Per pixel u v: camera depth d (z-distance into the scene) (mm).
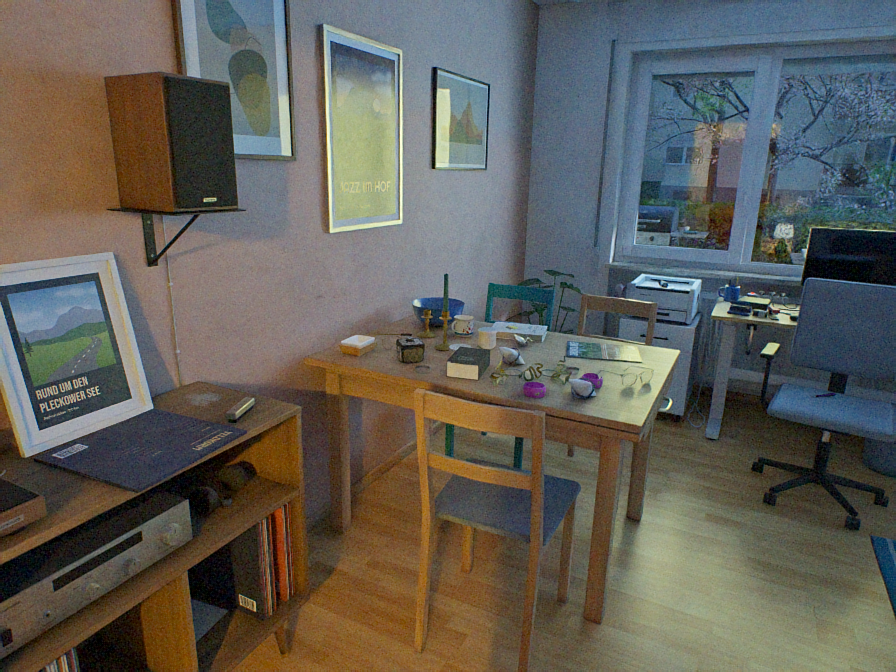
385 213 2601
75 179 1428
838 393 2826
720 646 1900
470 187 3327
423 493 1730
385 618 1983
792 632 1965
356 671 1772
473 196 3378
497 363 2207
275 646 1857
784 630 1973
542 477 1548
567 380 2033
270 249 2032
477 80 3171
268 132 1931
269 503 1624
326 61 2117
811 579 2226
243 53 1798
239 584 1710
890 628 1993
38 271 1371
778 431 3506
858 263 3203
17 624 1101
